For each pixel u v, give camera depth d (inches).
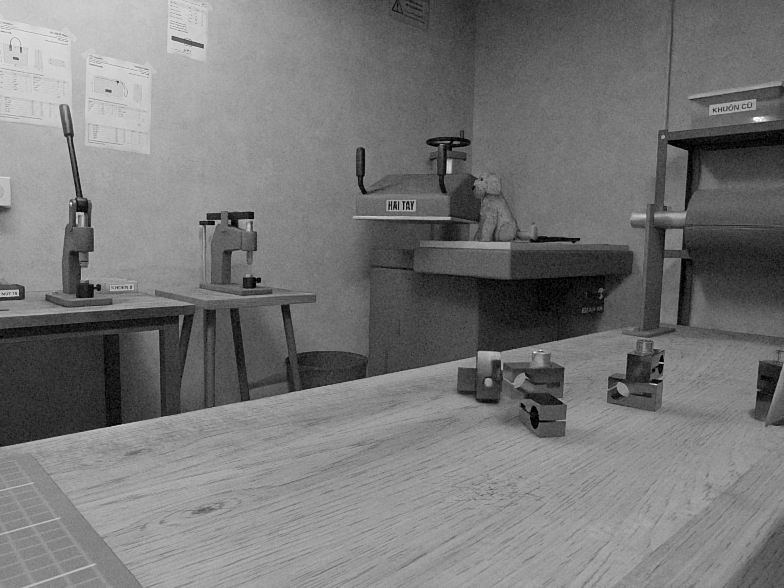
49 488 11.37
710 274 90.47
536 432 15.59
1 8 65.20
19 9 66.41
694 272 92.23
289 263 95.11
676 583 8.81
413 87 110.67
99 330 54.92
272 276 93.12
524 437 15.43
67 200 71.85
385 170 107.65
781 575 9.03
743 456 14.24
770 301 84.53
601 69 101.78
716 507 11.42
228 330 88.63
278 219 92.96
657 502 11.63
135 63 75.89
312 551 9.57
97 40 72.48
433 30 113.00
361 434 15.41
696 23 89.81
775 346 30.28
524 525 10.61
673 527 10.59
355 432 15.56
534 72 111.77
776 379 17.01
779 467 13.54
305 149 95.28
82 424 75.32
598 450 14.54
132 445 14.18
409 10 108.16
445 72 116.33
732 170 87.33
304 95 94.22
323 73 96.36
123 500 11.22
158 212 79.78
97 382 76.18
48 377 72.09
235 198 87.51
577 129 105.84
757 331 86.00
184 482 12.13
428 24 111.85
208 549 9.54
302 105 94.13
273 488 11.96
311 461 13.47
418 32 110.31
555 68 108.41
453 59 117.60
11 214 67.84
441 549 9.72
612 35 99.94
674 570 9.17
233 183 87.07
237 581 8.67
